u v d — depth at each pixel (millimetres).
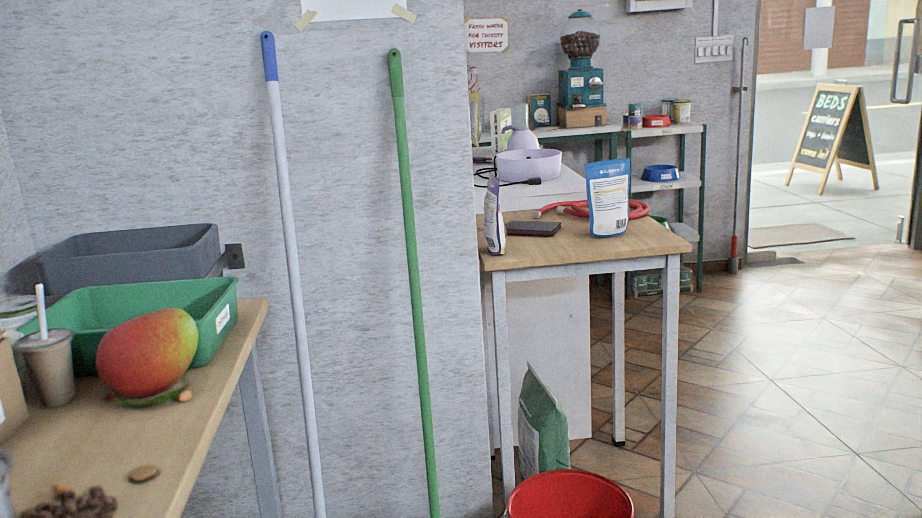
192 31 1462
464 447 1786
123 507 760
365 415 1735
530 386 2067
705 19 3570
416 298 1557
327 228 1600
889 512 1984
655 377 2817
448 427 1766
